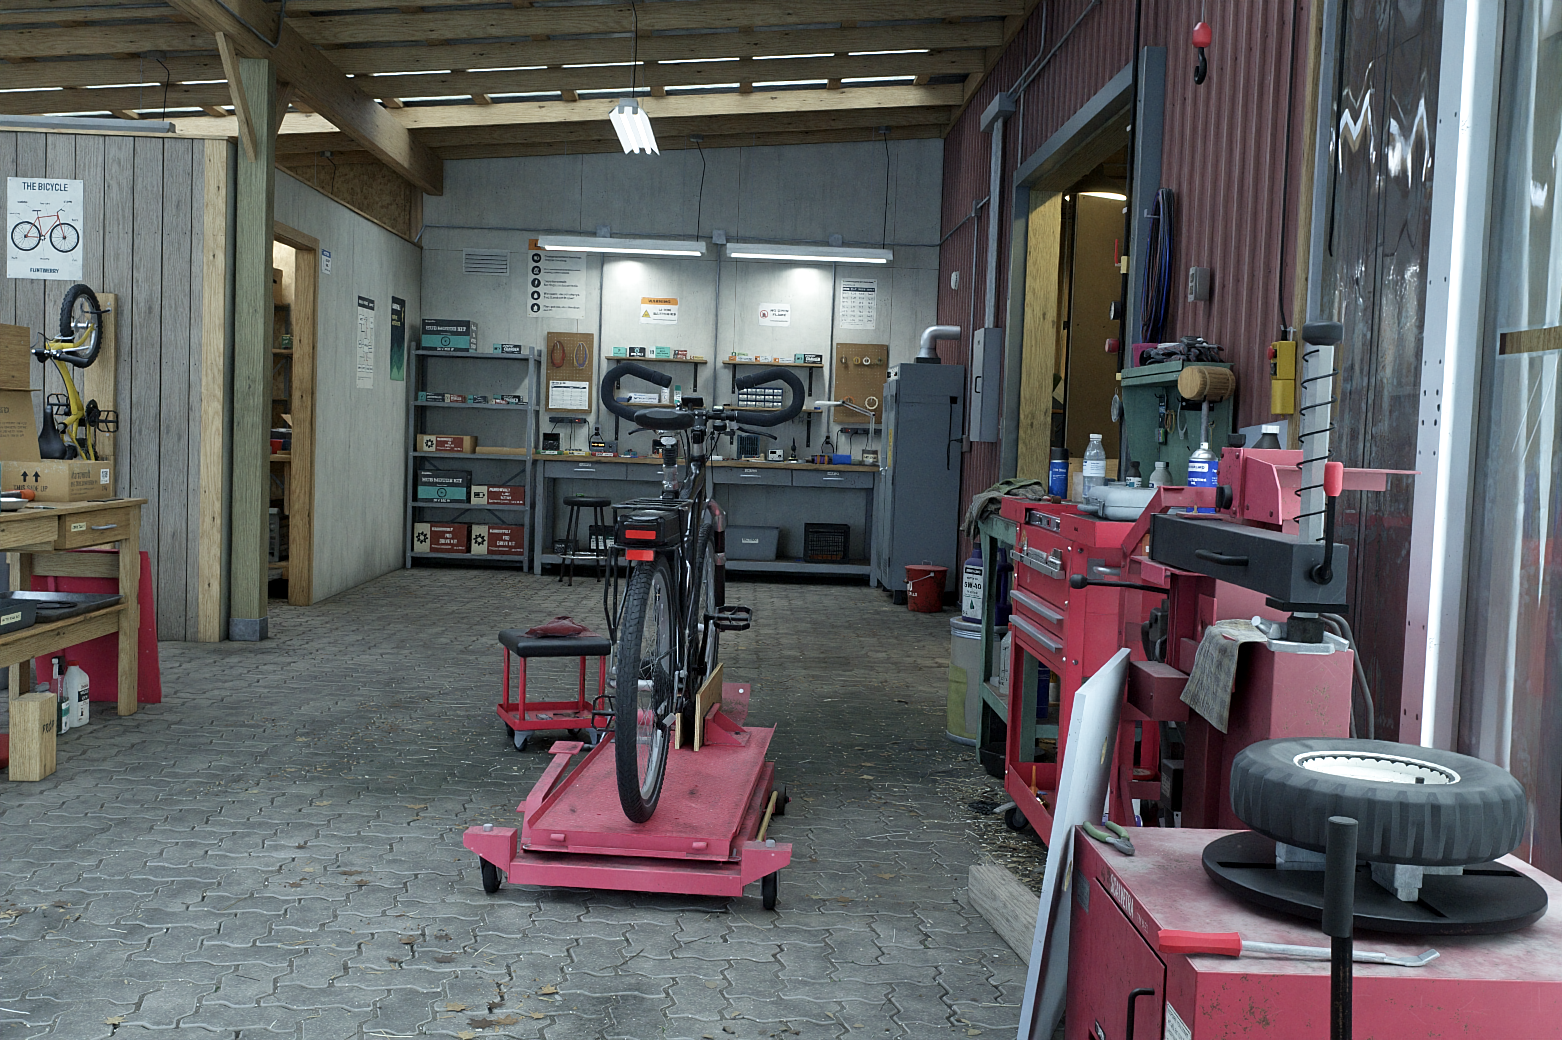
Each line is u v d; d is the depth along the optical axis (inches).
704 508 182.40
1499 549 117.93
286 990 119.70
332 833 165.37
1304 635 92.35
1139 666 118.82
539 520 445.78
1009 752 176.32
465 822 170.95
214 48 325.02
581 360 470.44
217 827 165.59
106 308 291.31
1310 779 84.99
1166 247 207.10
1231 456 116.15
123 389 293.94
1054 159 293.08
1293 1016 76.53
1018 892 140.72
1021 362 328.81
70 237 291.92
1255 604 113.88
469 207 467.85
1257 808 87.35
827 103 418.19
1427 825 82.05
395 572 442.56
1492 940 82.88
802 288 471.50
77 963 123.76
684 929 137.93
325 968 124.75
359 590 394.07
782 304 471.60
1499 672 117.34
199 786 183.21
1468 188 116.67
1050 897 101.01
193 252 292.66
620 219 469.05
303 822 168.86
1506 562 116.85
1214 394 175.30
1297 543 91.30
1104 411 332.52
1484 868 91.41
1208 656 110.89
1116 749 134.88
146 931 131.96
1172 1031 80.03
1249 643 109.15
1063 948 113.14
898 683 278.36
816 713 246.35
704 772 170.71
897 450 404.22
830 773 202.71
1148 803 164.05
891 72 380.79
